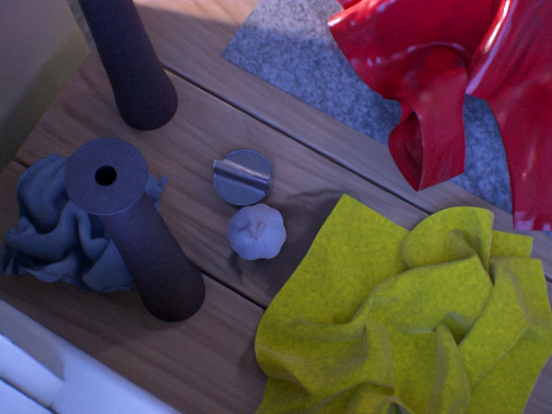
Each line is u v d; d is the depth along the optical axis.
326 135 1.105
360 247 1.067
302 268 1.065
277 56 1.131
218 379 1.041
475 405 1.017
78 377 0.794
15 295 1.077
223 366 1.044
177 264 0.952
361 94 1.113
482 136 1.092
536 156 1.069
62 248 1.059
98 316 1.066
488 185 1.077
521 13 1.029
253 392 1.035
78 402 0.789
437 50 1.097
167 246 0.911
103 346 1.057
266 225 1.037
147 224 0.848
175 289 0.986
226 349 1.049
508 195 1.073
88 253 1.048
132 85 1.034
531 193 1.058
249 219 1.037
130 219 0.825
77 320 1.066
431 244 1.052
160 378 1.044
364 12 1.073
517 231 1.064
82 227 1.055
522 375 1.023
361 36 1.093
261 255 1.049
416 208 1.078
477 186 1.077
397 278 1.024
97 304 1.069
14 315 0.812
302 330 1.034
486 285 1.015
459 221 1.063
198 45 1.143
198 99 1.125
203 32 1.147
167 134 1.116
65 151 1.118
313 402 0.997
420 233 1.055
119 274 1.027
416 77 1.069
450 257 1.052
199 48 1.142
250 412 1.030
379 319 1.038
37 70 1.210
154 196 1.085
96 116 1.127
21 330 0.807
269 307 1.056
